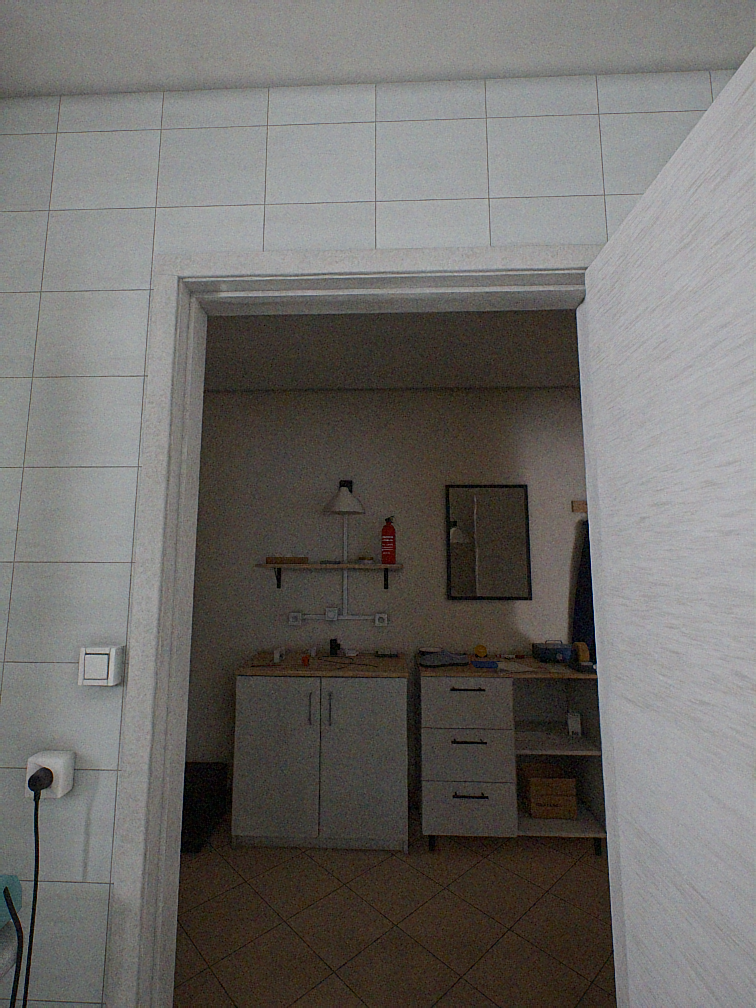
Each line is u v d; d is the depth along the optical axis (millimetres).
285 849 2282
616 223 1010
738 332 579
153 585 938
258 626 2848
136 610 931
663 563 724
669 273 712
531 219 1020
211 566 2908
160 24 962
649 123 1038
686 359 674
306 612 2847
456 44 997
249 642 2838
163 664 944
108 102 1102
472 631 2793
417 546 2871
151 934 894
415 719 2724
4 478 992
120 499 976
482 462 2922
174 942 992
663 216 727
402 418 2980
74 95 1109
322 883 2044
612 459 876
